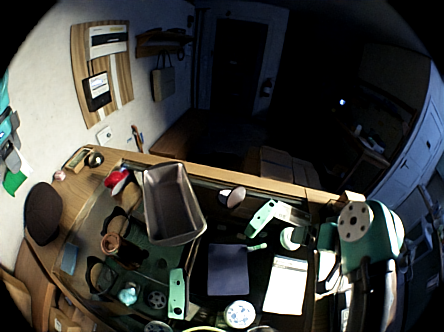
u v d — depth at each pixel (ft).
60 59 0.717
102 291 0.656
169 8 2.309
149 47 2.645
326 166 6.494
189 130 5.439
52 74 0.731
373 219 0.333
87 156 1.707
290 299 0.864
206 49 7.239
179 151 4.561
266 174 3.390
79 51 0.974
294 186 1.783
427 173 2.295
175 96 5.277
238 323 0.710
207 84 9.028
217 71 8.304
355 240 0.359
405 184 3.511
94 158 1.598
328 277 0.604
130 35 1.877
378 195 4.506
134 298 0.726
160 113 4.632
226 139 7.935
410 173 3.038
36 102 0.662
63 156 1.554
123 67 2.223
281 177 3.383
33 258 0.527
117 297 0.672
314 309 0.790
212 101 9.967
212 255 1.141
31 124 0.704
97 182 1.491
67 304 0.847
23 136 0.596
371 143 3.888
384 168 3.718
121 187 1.393
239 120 9.859
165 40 3.143
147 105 3.771
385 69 2.613
